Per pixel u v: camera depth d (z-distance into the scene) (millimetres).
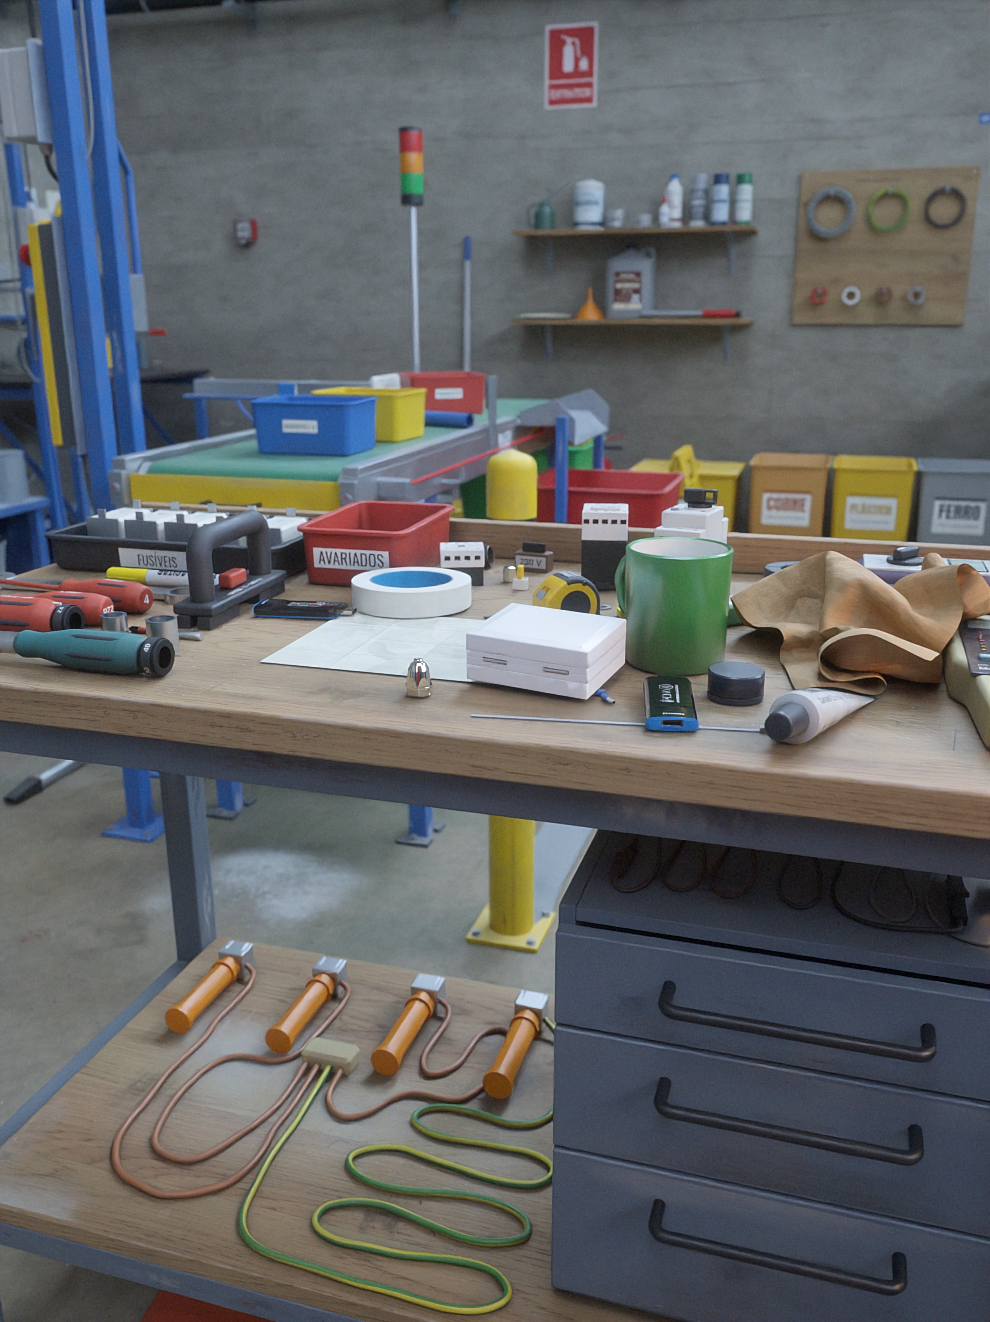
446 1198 1079
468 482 3713
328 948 1982
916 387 4465
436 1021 1346
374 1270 999
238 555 1147
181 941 1503
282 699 817
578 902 873
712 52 4344
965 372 4398
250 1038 1316
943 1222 828
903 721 770
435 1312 957
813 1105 833
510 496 1771
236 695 826
